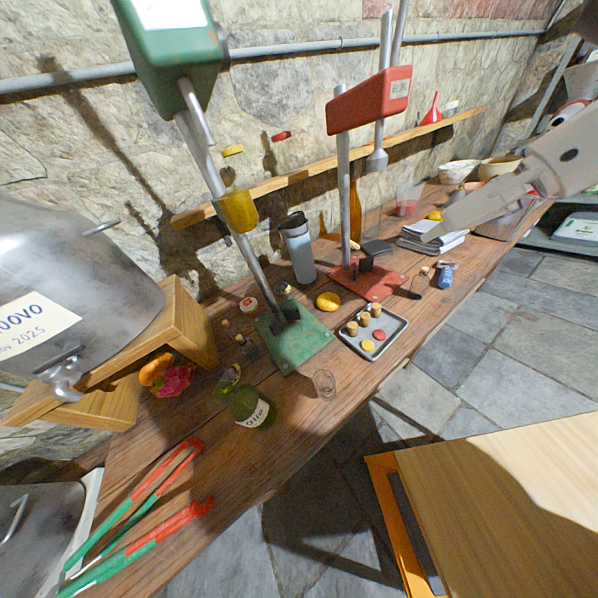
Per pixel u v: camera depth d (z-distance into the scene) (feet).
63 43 0.998
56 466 2.374
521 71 3.838
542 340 3.190
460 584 0.593
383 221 2.802
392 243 2.241
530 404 2.602
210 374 1.446
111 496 0.969
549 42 3.599
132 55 0.528
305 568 2.050
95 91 1.138
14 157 1.089
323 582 1.947
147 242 1.733
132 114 1.280
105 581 0.733
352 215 3.146
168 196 1.633
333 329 1.474
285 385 1.219
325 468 2.697
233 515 0.801
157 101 0.608
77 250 0.782
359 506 2.320
